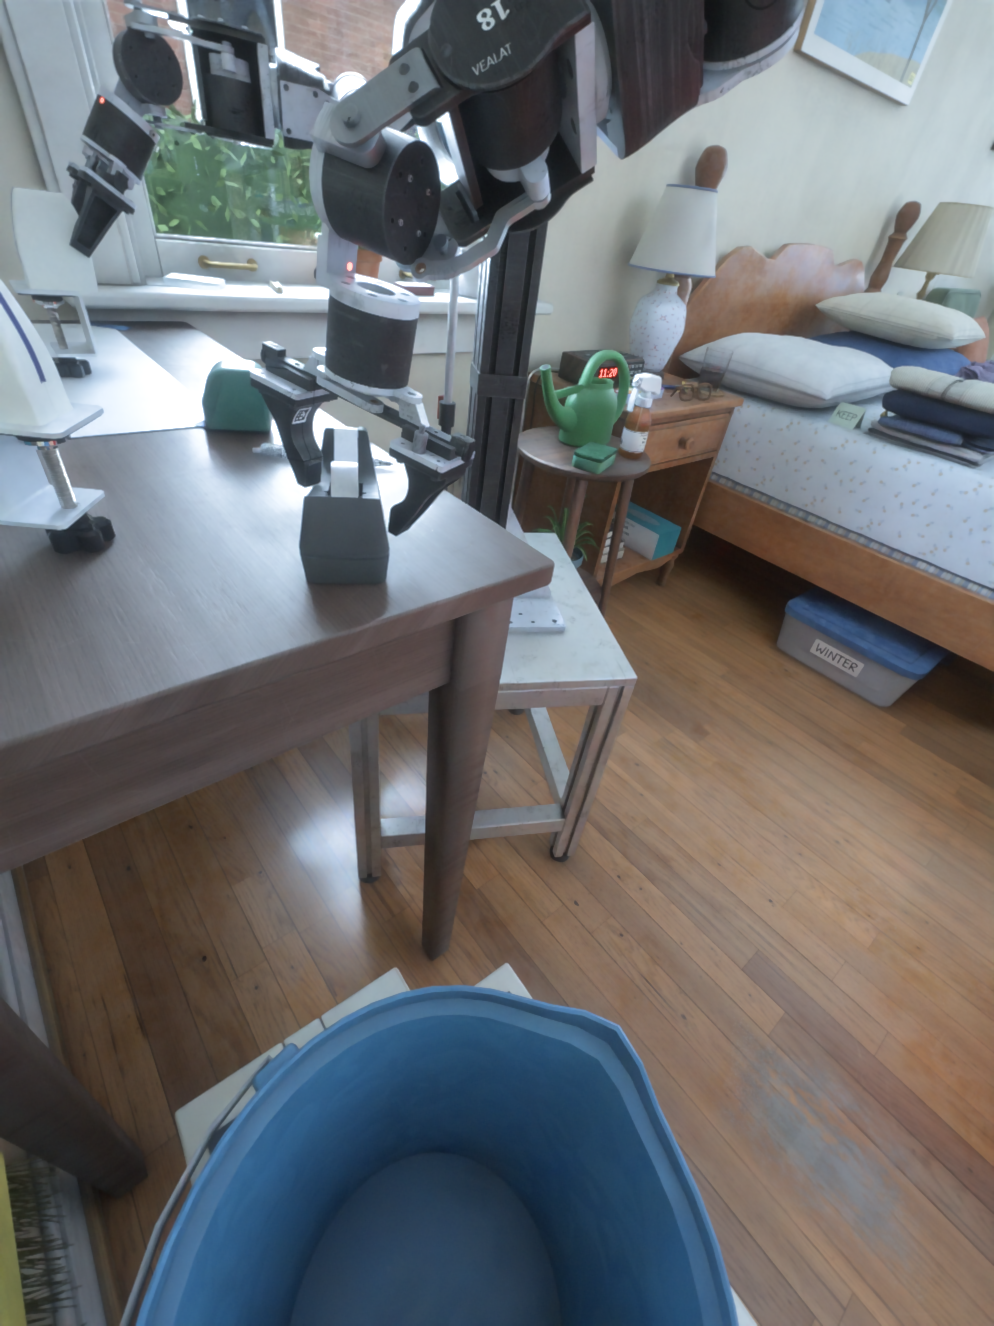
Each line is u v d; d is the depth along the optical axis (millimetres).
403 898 1015
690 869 1131
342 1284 370
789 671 1694
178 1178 710
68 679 319
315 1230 371
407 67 282
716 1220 739
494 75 274
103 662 333
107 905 949
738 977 979
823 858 1190
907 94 1953
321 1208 369
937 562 1452
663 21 284
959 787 1401
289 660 364
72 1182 671
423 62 282
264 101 639
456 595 433
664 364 1653
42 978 844
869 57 1747
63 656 333
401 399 383
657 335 1571
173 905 961
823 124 1813
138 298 931
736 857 1166
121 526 452
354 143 288
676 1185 275
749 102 1585
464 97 283
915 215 2274
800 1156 800
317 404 434
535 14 271
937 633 1481
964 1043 943
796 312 2159
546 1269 386
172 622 368
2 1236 307
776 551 1727
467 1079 362
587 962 967
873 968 1021
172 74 616
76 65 800
